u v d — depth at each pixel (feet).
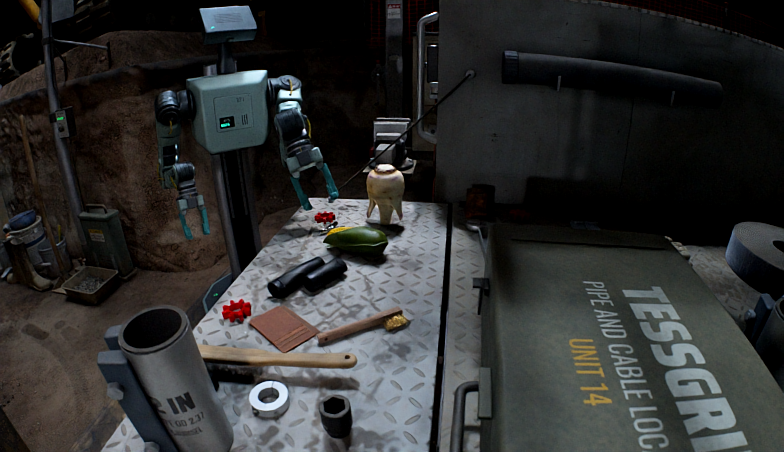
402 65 10.646
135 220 7.601
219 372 1.771
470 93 3.371
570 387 1.100
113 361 1.017
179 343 1.109
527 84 3.271
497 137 3.506
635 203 3.581
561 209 3.671
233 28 3.832
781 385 1.083
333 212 3.597
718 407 0.927
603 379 1.116
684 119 3.162
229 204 5.225
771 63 2.725
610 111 3.258
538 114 3.369
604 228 3.290
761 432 0.794
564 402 1.048
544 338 1.317
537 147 3.495
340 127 15.724
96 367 4.991
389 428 1.529
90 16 6.747
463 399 1.446
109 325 5.972
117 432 1.337
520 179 3.642
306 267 2.523
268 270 2.670
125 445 1.286
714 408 0.928
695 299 1.463
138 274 7.631
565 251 1.891
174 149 4.405
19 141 7.343
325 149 14.996
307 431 1.497
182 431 1.185
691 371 1.089
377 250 2.759
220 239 8.518
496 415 1.065
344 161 14.958
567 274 1.697
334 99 16.033
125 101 6.774
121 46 6.773
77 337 5.555
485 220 3.439
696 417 0.914
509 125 3.446
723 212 3.466
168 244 7.727
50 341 5.315
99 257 7.174
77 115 6.979
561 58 2.939
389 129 4.400
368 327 2.124
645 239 2.001
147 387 1.086
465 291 2.459
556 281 1.648
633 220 3.451
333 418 1.393
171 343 1.082
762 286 2.217
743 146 3.144
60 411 4.032
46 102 6.847
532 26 3.053
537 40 3.098
